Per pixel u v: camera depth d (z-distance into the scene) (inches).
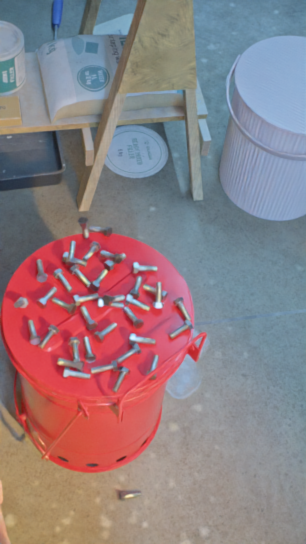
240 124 70.37
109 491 61.76
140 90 63.25
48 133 80.32
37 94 70.74
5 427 63.76
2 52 66.94
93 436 56.19
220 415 66.10
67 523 60.12
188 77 63.03
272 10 95.06
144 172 79.30
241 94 68.00
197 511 61.56
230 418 66.04
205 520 61.24
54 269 53.56
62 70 68.88
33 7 91.29
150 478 62.63
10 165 78.14
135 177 78.68
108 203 76.94
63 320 51.55
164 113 70.95
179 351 48.80
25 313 51.62
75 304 51.42
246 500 62.40
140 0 57.62
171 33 58.80
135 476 62.61
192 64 61.90
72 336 50.92
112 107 64.88
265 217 77.49
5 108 68.13
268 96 68.13
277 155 68.98
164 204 77.53
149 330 51.62
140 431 59.09
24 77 70.95
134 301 52.07
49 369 49.51
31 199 76.33
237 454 64.40
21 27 89.27
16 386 65.77
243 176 74.43
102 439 56.86
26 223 74.75
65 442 58.12
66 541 59.39
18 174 77.62
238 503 62.21
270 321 71.49
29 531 59.53
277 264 74.95
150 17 57.14
